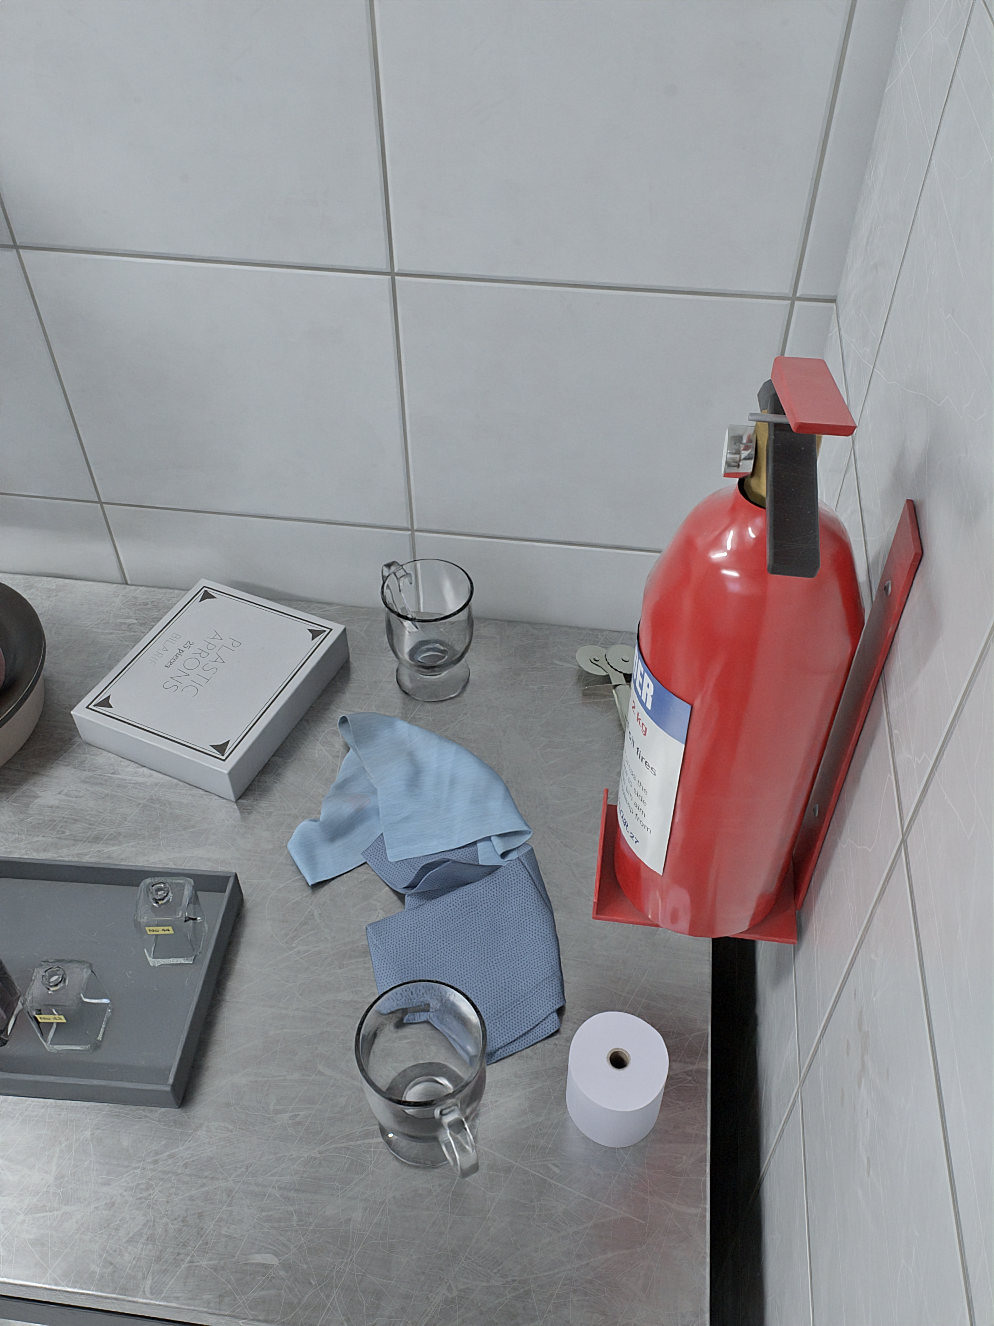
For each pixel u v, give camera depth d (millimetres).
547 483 988
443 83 767
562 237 830
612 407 925
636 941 861
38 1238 721
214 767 931
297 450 1002
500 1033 807
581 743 998
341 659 1059
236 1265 708
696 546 536
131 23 770
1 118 829
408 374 930
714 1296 968
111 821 943
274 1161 751
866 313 712
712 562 528
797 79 735
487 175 806
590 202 809
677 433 933
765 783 596
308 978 842
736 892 670
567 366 904
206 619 1053
